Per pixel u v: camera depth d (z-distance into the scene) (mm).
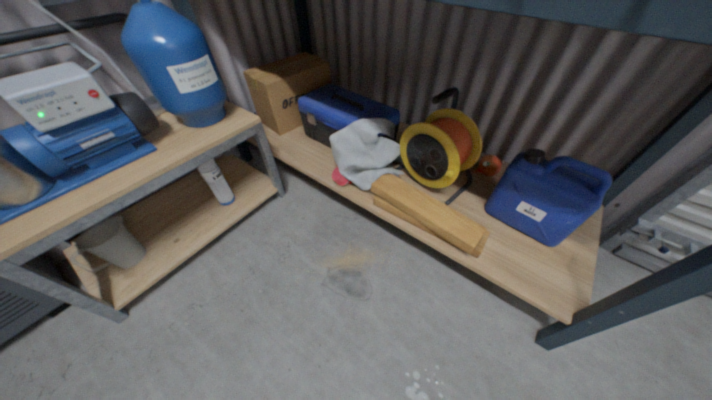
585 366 733
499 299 859
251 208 1036
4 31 644
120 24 794
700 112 641
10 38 610
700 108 637
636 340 779
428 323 807
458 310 834
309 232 1035
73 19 724
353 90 1353
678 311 837
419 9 938
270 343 766
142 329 790
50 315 800
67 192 626
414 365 731
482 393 690
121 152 701
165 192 1089
